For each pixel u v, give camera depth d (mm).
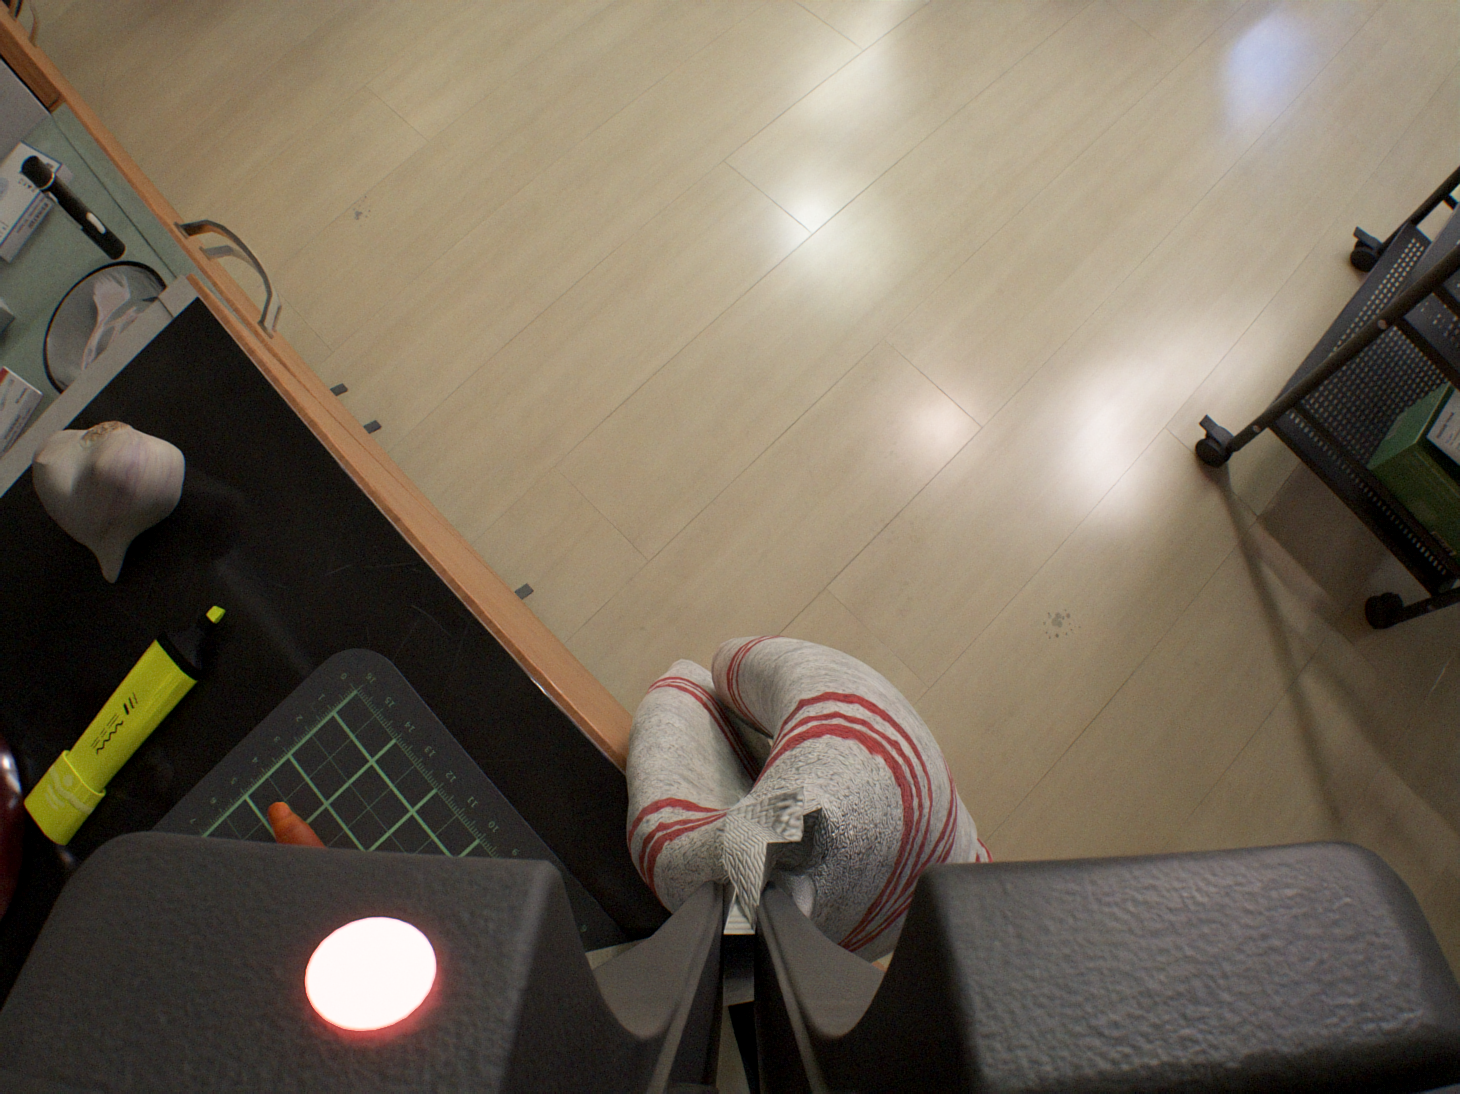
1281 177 1536
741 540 1390
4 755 375
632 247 1500
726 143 1544
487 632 394
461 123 1562
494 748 384
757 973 125
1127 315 1469
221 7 1651
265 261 1507
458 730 385
